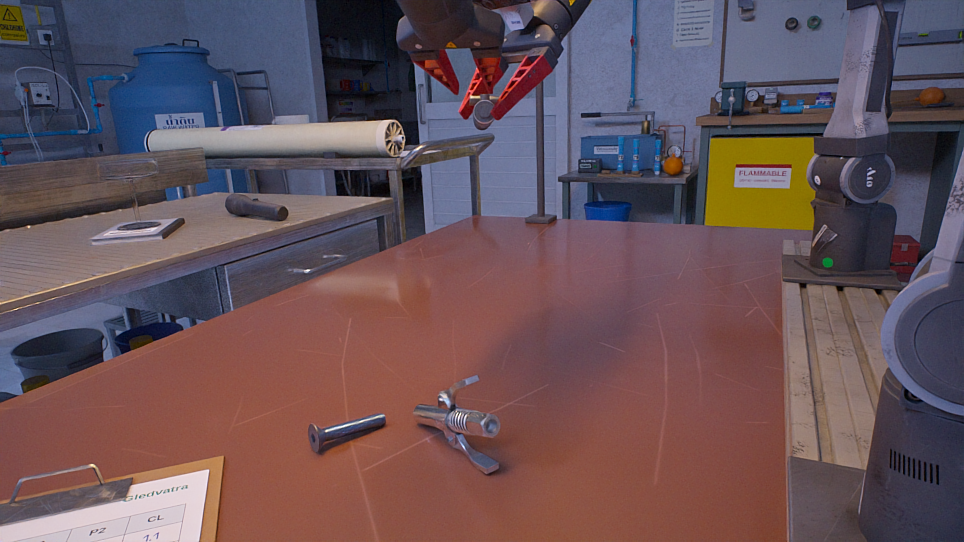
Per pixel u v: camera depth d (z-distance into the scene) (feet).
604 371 1.999
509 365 2.078
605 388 1.880
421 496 1.392
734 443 1.548
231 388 1.992
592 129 12.157
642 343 2.216
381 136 5.020
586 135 12.245
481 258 3.572
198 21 16.053
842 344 1.805
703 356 2.081
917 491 0.865
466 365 2.093
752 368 1.972
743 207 9.383
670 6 10.909
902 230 10.252
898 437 0.882
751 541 1.202
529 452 1.550
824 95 9.717
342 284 3.154
